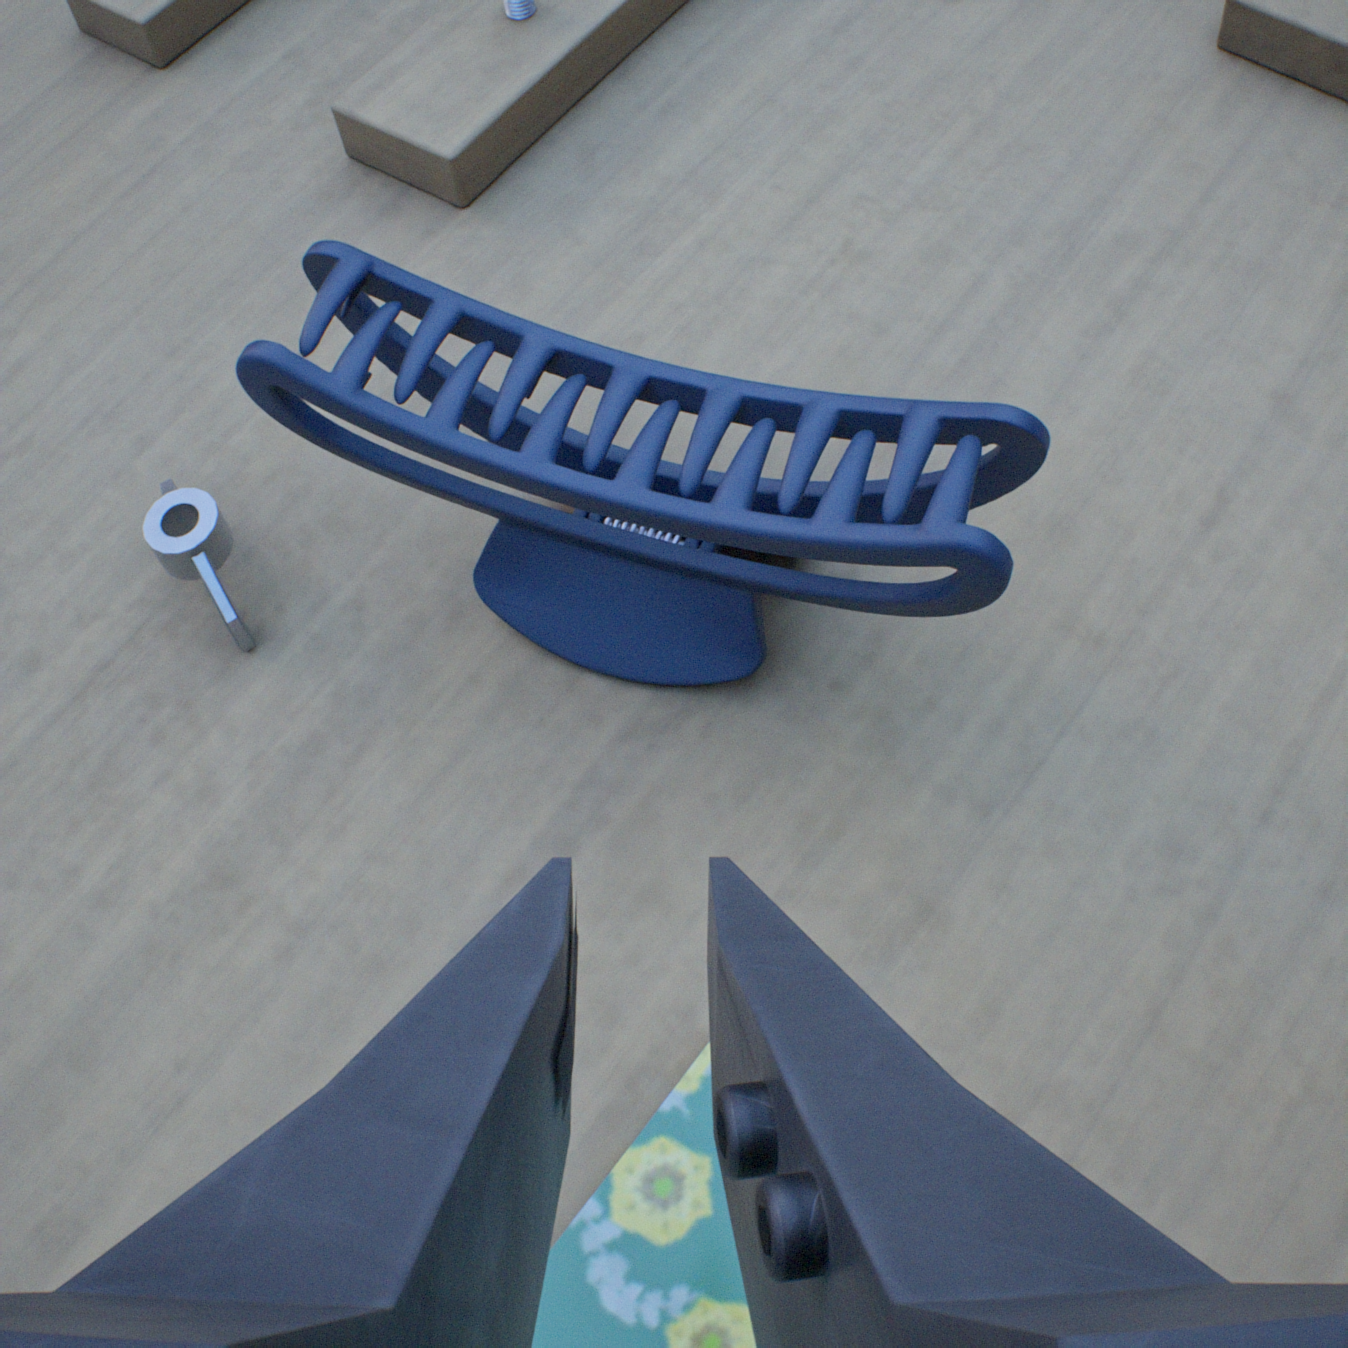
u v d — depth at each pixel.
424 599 0.249
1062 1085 0.203
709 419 0.211
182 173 0.305
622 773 0.231
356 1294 0.070
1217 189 0.279
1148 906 0.214
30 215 0.304
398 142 0.285
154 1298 0.068
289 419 0.219
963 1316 0.061
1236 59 0.297
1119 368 0.260
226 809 0.233
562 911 0.113
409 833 0.229
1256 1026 0.204
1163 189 0.280
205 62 0.322
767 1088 0.095
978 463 0.196
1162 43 0.301
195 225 0.297
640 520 0.209
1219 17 0.304
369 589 0.251
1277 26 0.285
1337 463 0.247
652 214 0.286
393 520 0.257
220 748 0.238
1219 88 0.293
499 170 0.293
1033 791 0.224
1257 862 0.215
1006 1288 0.071
